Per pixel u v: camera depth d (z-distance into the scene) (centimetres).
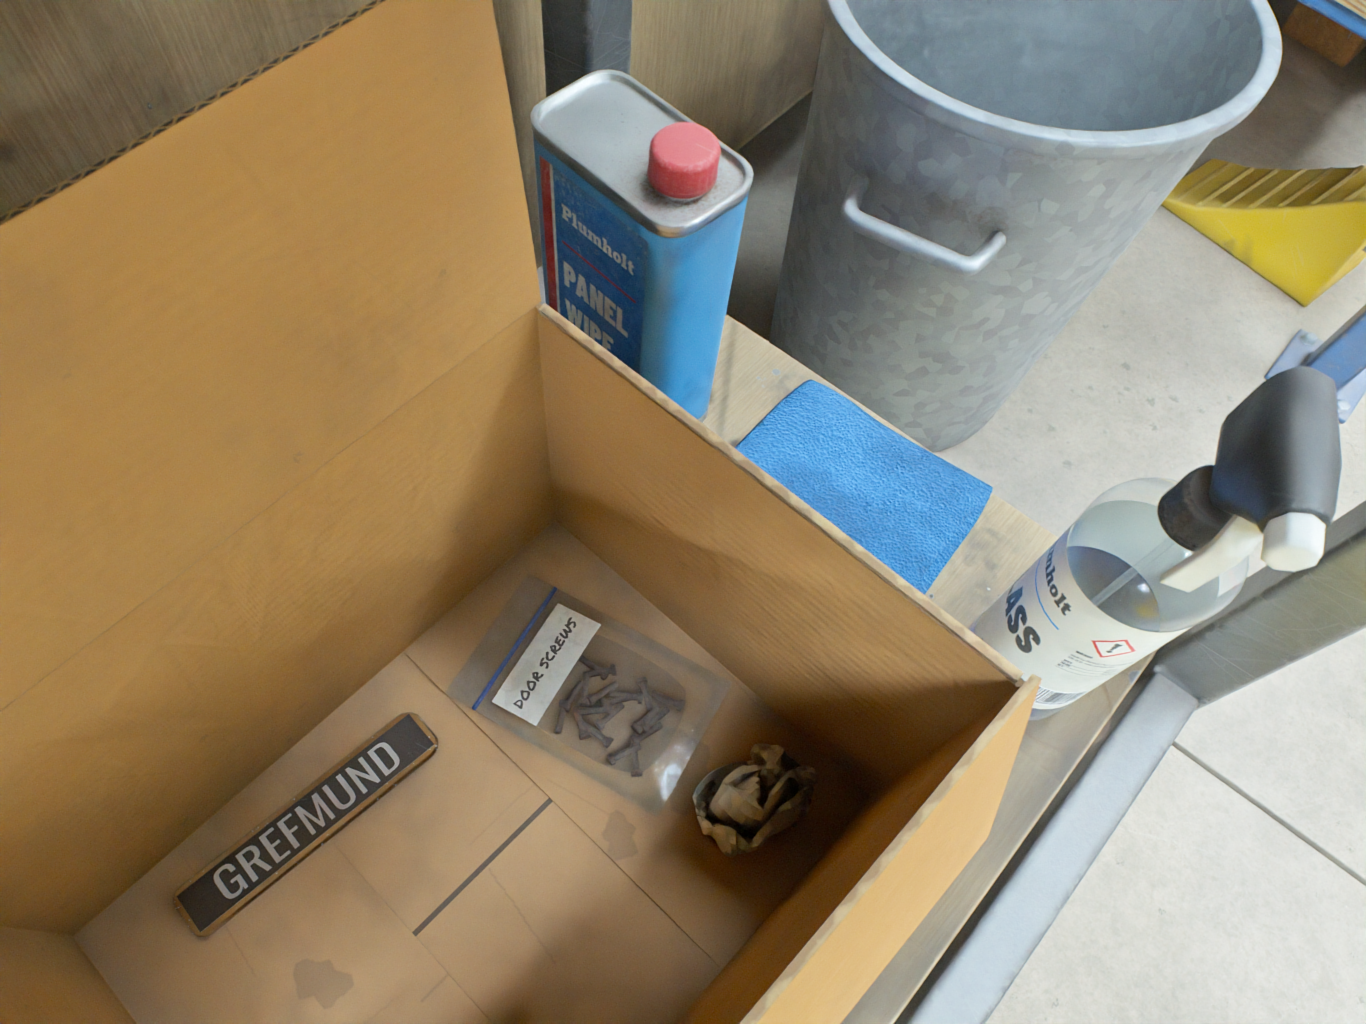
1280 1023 59.2
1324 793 65.6
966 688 31.5
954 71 68.2
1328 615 38.4
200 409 26.7
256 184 23.4
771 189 91.3
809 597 35.3
